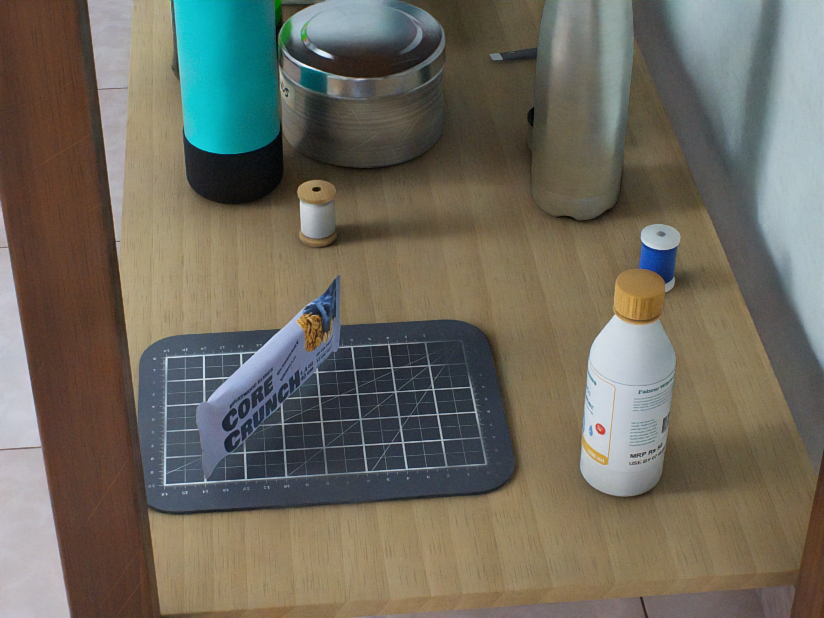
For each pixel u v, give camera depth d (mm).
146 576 933
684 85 1568
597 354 1047
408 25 1394
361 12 1410
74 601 938
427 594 1030
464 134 1433
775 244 1318
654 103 1473
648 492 1099
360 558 1053
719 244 1312
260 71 1284
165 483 1099
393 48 1364
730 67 1413
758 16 1327
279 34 1391
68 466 879
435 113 1400
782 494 1098
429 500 1093
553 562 1051
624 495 1091
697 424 1150
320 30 1386
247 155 1317
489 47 1548
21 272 804
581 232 1323
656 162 1401
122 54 2068
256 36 1265
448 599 1032
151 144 1419
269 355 1115
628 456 1071
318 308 1154
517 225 1330
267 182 1342
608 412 1055
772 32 1294
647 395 1042
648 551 1058
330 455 1120
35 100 750
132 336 1221
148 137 1427
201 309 1246
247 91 1286
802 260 1254
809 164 1225
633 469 1078
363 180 1378
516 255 1299
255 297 1257
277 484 1099
